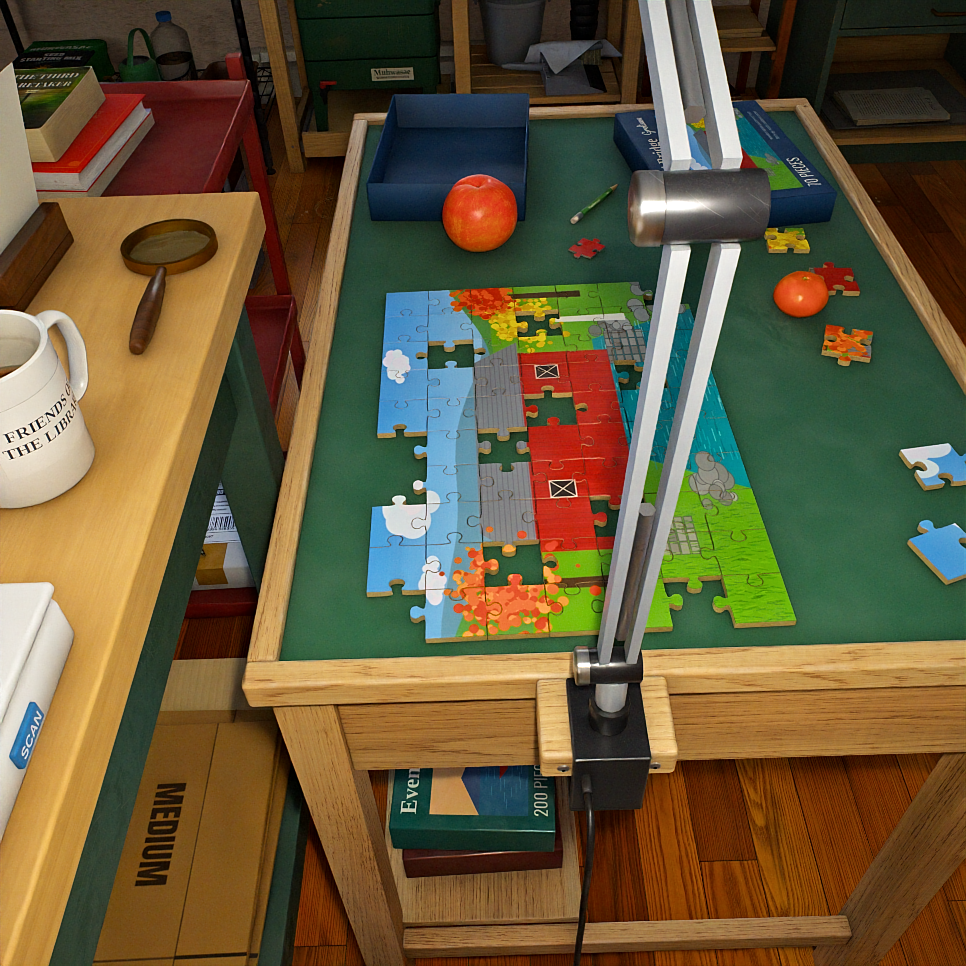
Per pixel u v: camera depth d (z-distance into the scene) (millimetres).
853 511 747
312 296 2352
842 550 718
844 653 641
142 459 610
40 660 462
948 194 2634
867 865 1300
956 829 848
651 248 1039
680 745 740
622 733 593
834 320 933
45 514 577
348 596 699
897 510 747
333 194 2732
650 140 1149
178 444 624
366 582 708
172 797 1161
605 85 2736
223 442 894
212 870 1095
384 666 643
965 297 2275
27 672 454
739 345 907
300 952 1238
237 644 1596
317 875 1311
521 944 1074
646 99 3149
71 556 552
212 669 1324
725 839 1332
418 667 642
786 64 2844
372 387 876
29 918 409
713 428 813
